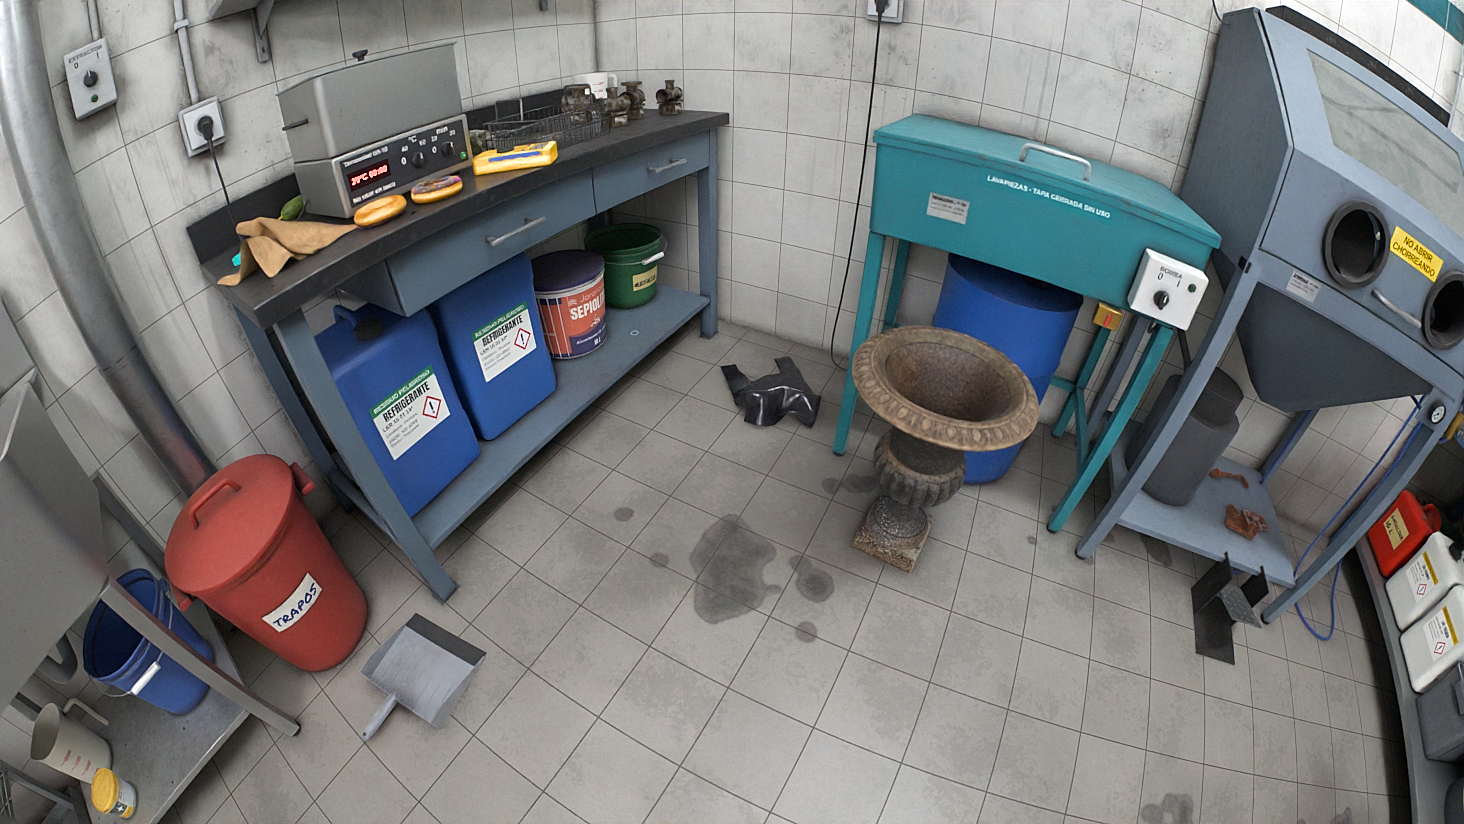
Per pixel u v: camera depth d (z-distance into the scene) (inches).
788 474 58.36
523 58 54.19
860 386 37.37
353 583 40.59
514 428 53.09
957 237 39.23
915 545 47.82
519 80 55.36
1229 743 28.71
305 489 34.12
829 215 64.60
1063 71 40.05
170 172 23.84
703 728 36.75
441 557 48.00
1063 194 32.39
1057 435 62.63
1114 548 48.65
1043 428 64.61
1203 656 36.57
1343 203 17.65
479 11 45.25
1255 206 23.82
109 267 21.16
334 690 35.04
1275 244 22.87
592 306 60.31
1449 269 12.34
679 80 62.07
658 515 53.65
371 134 29.15
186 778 19.56
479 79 50.18
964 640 42.10
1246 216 25.22
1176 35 30.73
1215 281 42.31
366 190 30.71
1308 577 32.00
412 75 29.82
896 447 41.69
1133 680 36.43
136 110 18.48
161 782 18.13
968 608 44.66
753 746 35.62
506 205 37.43
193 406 32.34
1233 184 27.32
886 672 40.27
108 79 14.18
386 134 30.27
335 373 32.14
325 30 31.17
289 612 30.51
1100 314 35.48
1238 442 49.30
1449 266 12.26
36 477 11.45
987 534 51.36
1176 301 29.95
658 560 49.35
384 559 47.02
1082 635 41.04
